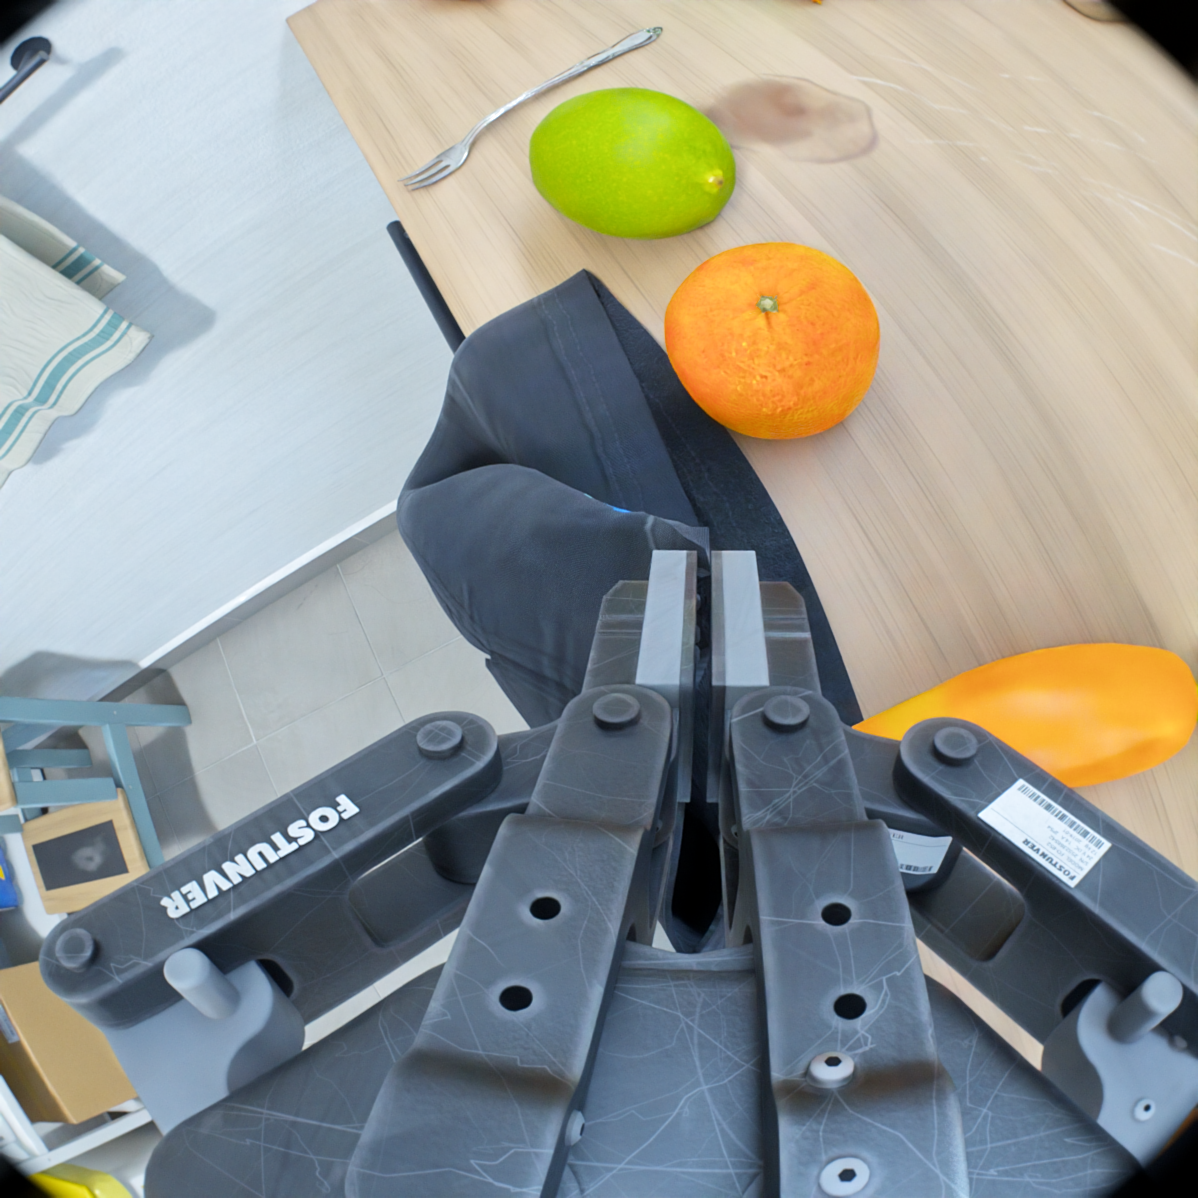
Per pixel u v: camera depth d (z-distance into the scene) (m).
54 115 0.311
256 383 0.745
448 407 0.282
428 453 0.298
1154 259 0.198
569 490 0.182
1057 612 0.197
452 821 0.079
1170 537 0.189
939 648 0.205
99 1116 1.164
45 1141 0.946
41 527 0.749
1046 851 0.058
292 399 0.806
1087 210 0.207
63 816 1.067
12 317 0.404
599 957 0.051
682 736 0.093
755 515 0.218
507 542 0.188
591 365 0.236
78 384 0.518
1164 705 0.151
